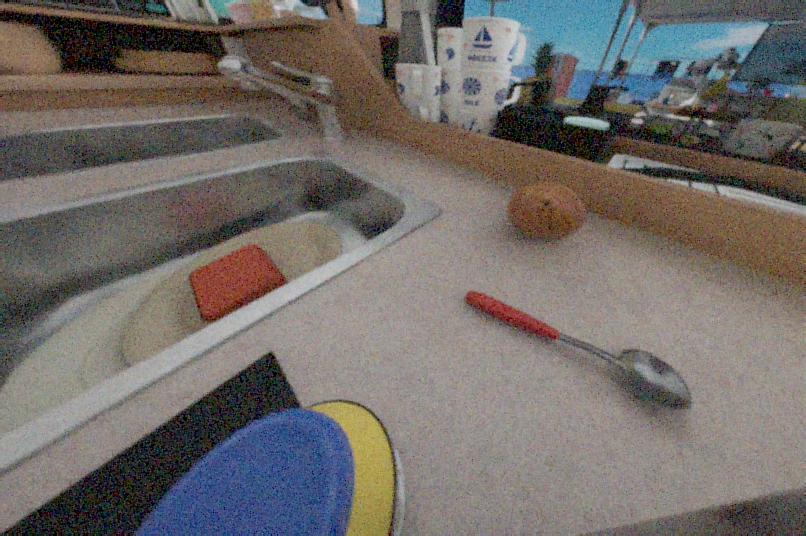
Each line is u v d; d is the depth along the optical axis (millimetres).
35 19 732
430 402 120
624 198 261
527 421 116
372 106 489
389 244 220
